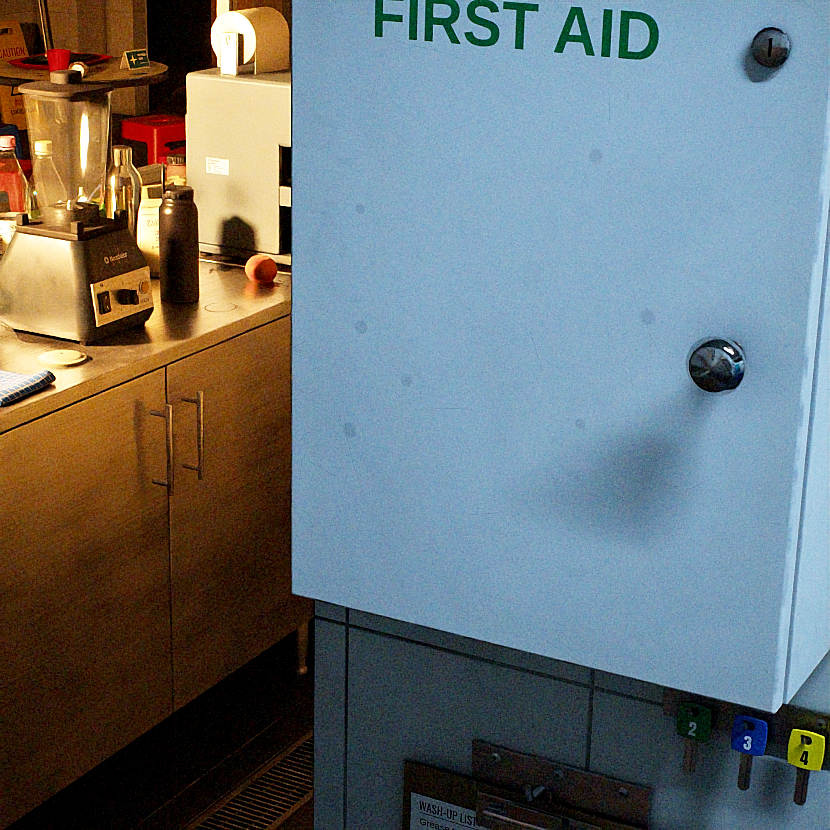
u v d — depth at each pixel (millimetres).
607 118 1035
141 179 3883
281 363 3595
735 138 1003
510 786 1348
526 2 1040
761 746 1227
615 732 1297
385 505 1179
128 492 3214
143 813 3416
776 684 1081
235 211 3807
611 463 1093
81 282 3194
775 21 975
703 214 1023
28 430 2942
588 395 1088
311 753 3646
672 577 1094
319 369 1176
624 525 1100
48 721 3121
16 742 3053
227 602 3569
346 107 1114
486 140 1075
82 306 3203
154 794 3482
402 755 1393
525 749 1337
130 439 3192
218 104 3756
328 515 1203
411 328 1134
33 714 3081
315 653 1407
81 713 3202
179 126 7987
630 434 1082
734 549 1069
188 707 3818
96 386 3070
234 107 3739
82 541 3120
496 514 1141
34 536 3002
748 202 1009
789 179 994
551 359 1093
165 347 3242
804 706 1220
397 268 1128
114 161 3849
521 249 1083
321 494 1202
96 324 3218
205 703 3837
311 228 1150
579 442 1099
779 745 1237
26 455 2948
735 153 1005
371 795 1418
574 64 1036
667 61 1009
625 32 1016
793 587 1080
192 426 3356
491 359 1113
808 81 975
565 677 1304
